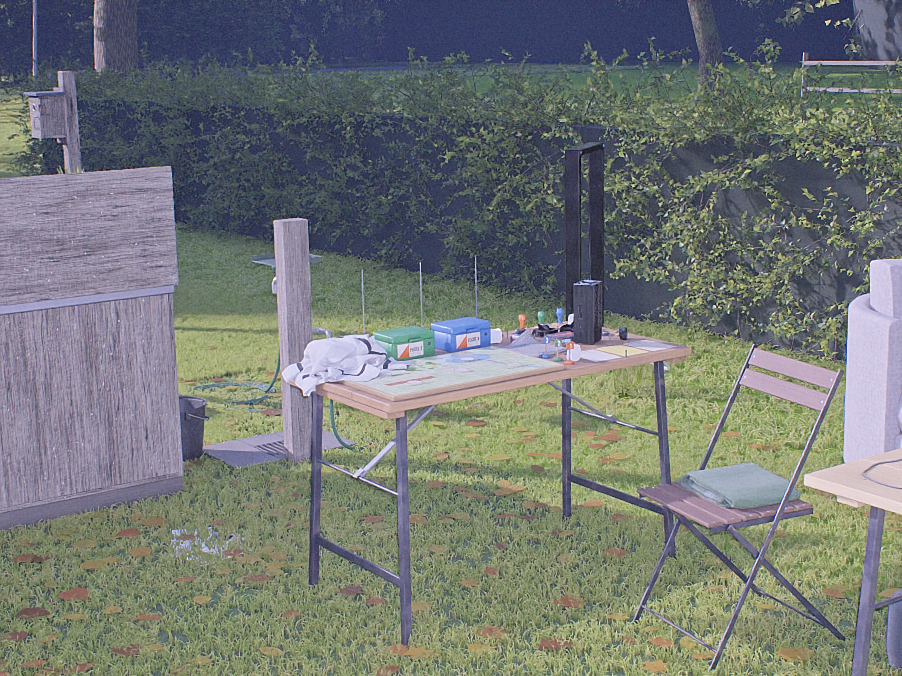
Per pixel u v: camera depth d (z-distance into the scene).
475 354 4.772
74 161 9.177
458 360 4.690
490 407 7.097
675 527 4.500
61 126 9.048
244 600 4.788
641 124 8.578
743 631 4.385
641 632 4.425
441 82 10.192
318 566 4.842
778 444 6.381
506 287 10.337
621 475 5.980
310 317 6.209
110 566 5.099
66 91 9.078
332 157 12.014
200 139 13.942
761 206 8.274
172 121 14.310
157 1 47.721
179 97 13.780
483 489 5.826
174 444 5.853
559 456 6.267
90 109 15.279
